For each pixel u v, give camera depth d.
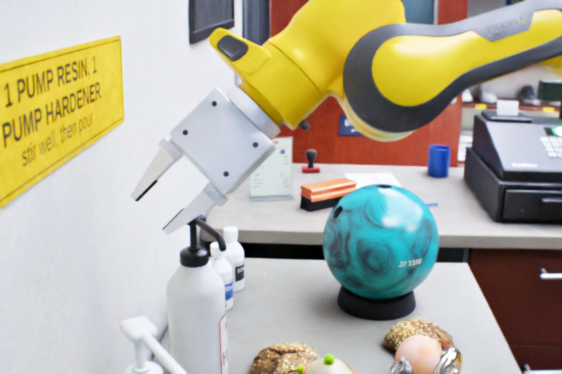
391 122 0.583
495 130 1.672
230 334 1.134
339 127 3.398
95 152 0.795
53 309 0.667
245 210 1.621
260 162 0.704
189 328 0.804
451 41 0.579
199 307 0.796
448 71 0.574
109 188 0.855
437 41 0.576
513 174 1.521
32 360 0.611
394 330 1.089
